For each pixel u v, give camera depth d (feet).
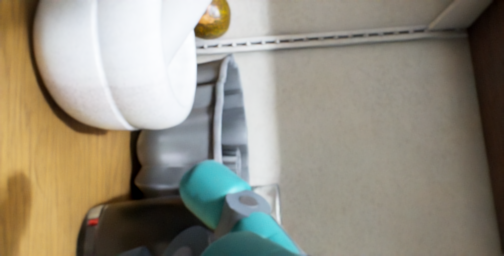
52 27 0.798
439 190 2.114
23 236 0.797
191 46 1.106
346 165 2.179
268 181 2.197
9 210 0.761
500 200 1.968
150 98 0.834
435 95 2.215
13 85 0.792
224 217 0.450
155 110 0.862
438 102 2.206
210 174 0.481
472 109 2.183
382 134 2.197
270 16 2.390
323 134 2.223
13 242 0.767
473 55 2.162
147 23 0.785
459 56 2.247
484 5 1.972
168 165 1.272
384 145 2.184
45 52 0.812
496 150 1.979
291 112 2.263
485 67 2.041
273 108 2.276
